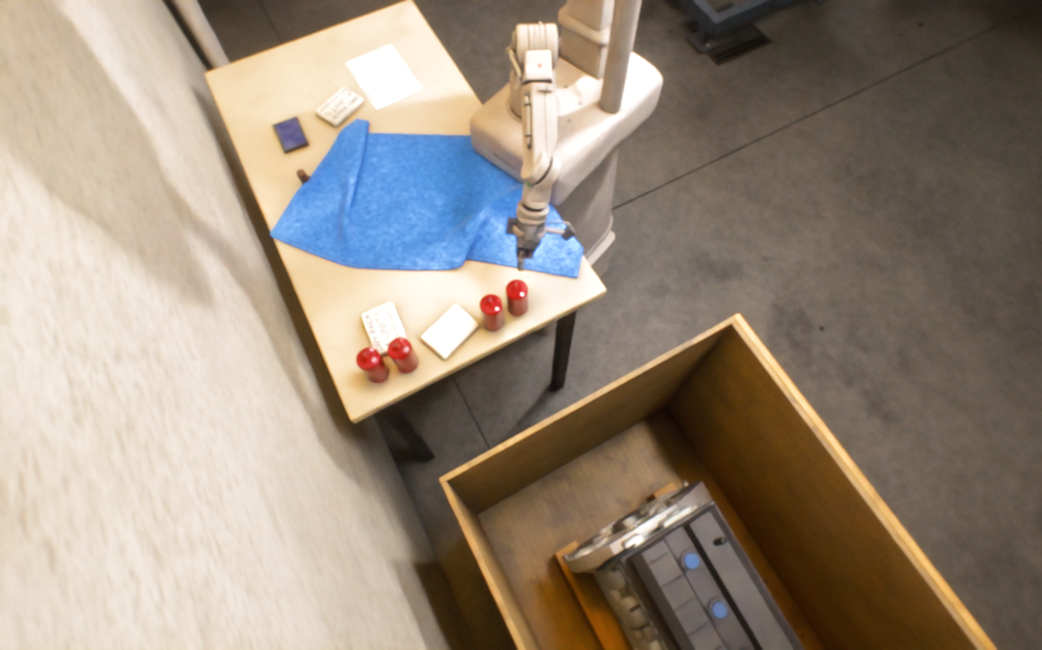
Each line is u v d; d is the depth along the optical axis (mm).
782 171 2437
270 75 1572
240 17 2811
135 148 847
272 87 1554
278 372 1023
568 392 2031
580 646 1614
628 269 2237
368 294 1296
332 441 1174
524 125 1005
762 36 2768
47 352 417
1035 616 1746
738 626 1085
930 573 1063
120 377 498
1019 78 2664
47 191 531
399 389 1205
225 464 620
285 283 1544
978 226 2326
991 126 2544
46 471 359
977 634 1023
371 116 1513
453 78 1570
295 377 1131
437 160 1448
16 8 668
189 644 413
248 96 1540
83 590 341
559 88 1386
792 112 2573
